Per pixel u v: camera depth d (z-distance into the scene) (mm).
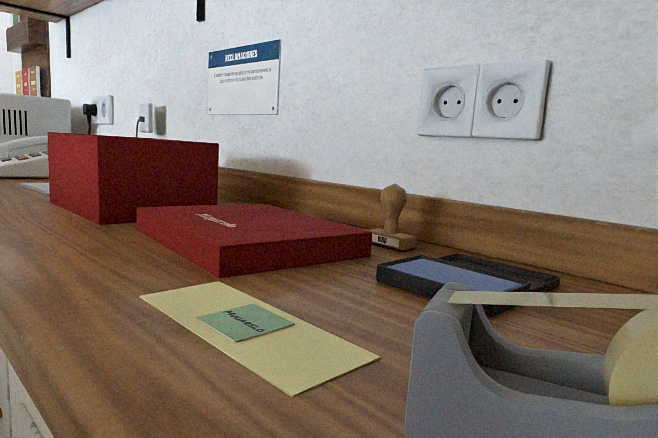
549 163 498
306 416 199
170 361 239
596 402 183
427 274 390
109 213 582
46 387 225
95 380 216
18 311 291
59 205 690
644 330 160
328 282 396
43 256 419
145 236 528
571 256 474
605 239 450
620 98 447
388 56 639
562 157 488
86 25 1462
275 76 811
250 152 885
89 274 375
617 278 445
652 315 166
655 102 427
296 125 785
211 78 960
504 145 531
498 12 525
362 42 670
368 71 665
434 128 579
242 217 533
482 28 540
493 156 542
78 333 265
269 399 210
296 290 369
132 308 308
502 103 526
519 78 500
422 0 594
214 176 679
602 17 453
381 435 189
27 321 277
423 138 608
